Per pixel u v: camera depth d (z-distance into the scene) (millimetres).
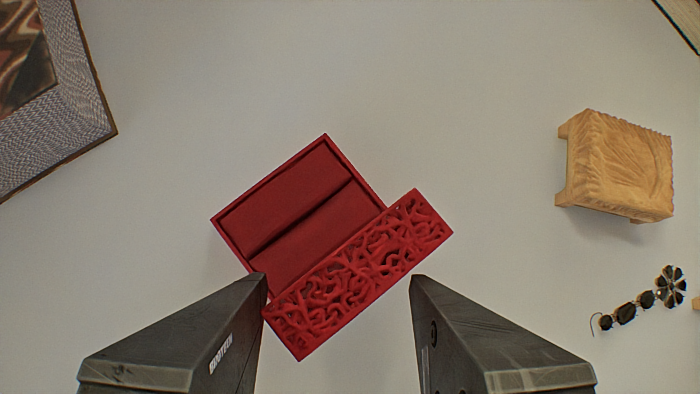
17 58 165
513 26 274
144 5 254
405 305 232
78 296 217
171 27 253
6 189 216
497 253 242
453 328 106
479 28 271
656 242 254
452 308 124
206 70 249
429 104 257
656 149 231
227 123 243
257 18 258
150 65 246
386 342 228
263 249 226
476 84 262
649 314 244
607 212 239
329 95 252
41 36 168
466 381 91
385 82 257
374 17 265
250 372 135
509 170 253
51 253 220
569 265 245
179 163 237
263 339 222
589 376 79
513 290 239
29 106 170
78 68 225
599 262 247
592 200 222
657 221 233
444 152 251
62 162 227
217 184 236
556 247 246
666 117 274
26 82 163
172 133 240
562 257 246
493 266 241
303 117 248
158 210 231
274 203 218
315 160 224
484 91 262
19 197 224
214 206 234
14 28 167
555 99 266
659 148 229
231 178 238
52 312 213
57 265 219
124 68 245
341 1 266
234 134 243
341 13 264
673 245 255
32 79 163
